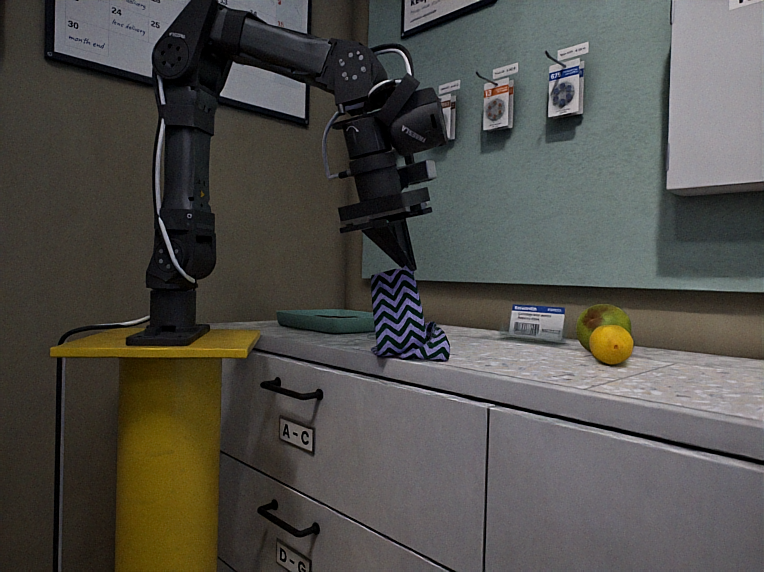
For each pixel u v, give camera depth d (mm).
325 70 678
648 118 914
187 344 687
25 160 972
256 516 932
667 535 465
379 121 670
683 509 456
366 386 737
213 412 753
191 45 710
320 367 818
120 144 1084
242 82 1253
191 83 729
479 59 1162
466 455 617
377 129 668
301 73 691
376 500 721
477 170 1163
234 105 1241
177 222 727
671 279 886
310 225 1415
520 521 567
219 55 771
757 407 493
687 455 455
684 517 456
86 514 1060
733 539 430
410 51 1307
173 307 740
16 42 958
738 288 819
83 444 1052
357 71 656
